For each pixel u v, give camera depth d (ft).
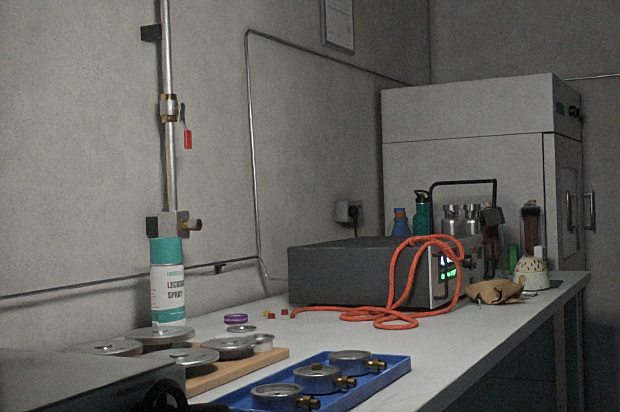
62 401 2.133
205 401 3.354
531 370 8.574
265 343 4.146
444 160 8.947
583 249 10.219
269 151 6.987
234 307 6.309
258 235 6.584
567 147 9.205
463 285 6.271
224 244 6.290
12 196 4.364
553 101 8.392
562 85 8.980
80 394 2.195
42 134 4.575
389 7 9.823
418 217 8.339
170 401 2.521
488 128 8.703
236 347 3.907
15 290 4.366
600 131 10.267
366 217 8.973
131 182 5.280
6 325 4.303
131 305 5.248
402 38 10.229
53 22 4.676
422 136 9.058
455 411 8.984
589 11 10.280
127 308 5.211
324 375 3.321
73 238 4.779
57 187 4.671
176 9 5.788
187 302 5.818
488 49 10.905
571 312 8.012
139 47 5.392
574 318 8.001
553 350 8.459
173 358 3.660
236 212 6.464
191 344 4.438
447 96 8.906
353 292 5.833
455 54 11.122
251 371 3.870
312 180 7.747
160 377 2.479
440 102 8.946
